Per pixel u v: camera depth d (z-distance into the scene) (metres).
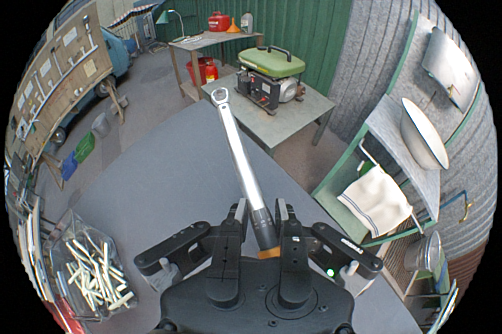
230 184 0.336
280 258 0.071
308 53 0.999
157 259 0.061
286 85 0.726
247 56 0.675
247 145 0.385
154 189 0.325
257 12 0.972
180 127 0.417
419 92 0.349
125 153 0.376
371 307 0.166
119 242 0.249
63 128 1.346
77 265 0.157
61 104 0.608
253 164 0.359
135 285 0.202
